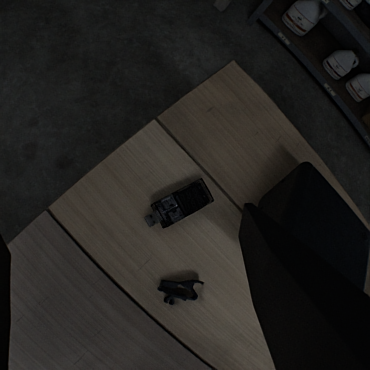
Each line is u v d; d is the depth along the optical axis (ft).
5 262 0.199
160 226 1.101
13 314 0.847
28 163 3.692
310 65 5.414
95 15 4.583
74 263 0.968
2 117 3.697
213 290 1.103
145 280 1.033
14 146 3.674
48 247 0.951
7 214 3.442
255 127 1.355
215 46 5.221
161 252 1.078
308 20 5.041
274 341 0.181
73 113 4.064
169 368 0.970
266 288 0.184
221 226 1.179
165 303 1.034
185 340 1.019
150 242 1.074
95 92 4.249
